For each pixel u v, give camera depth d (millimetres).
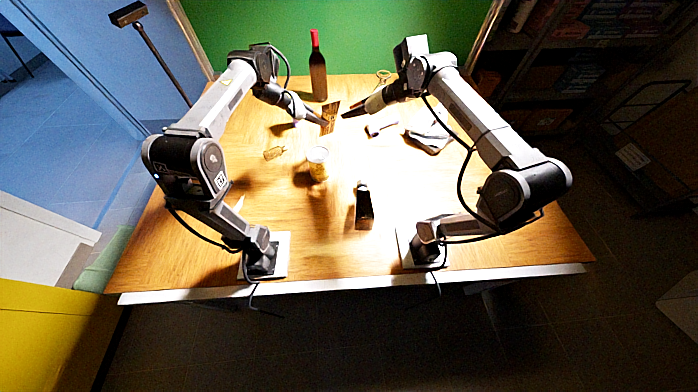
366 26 1047
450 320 1255
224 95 378
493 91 1632
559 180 290
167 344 1178
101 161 1868
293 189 807
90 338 1012
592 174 1851
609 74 1771
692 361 1164
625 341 1209
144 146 301
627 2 1286
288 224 730
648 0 1283
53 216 1261
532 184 282
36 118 2157
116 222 1562
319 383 1098
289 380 1103
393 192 805
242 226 467
